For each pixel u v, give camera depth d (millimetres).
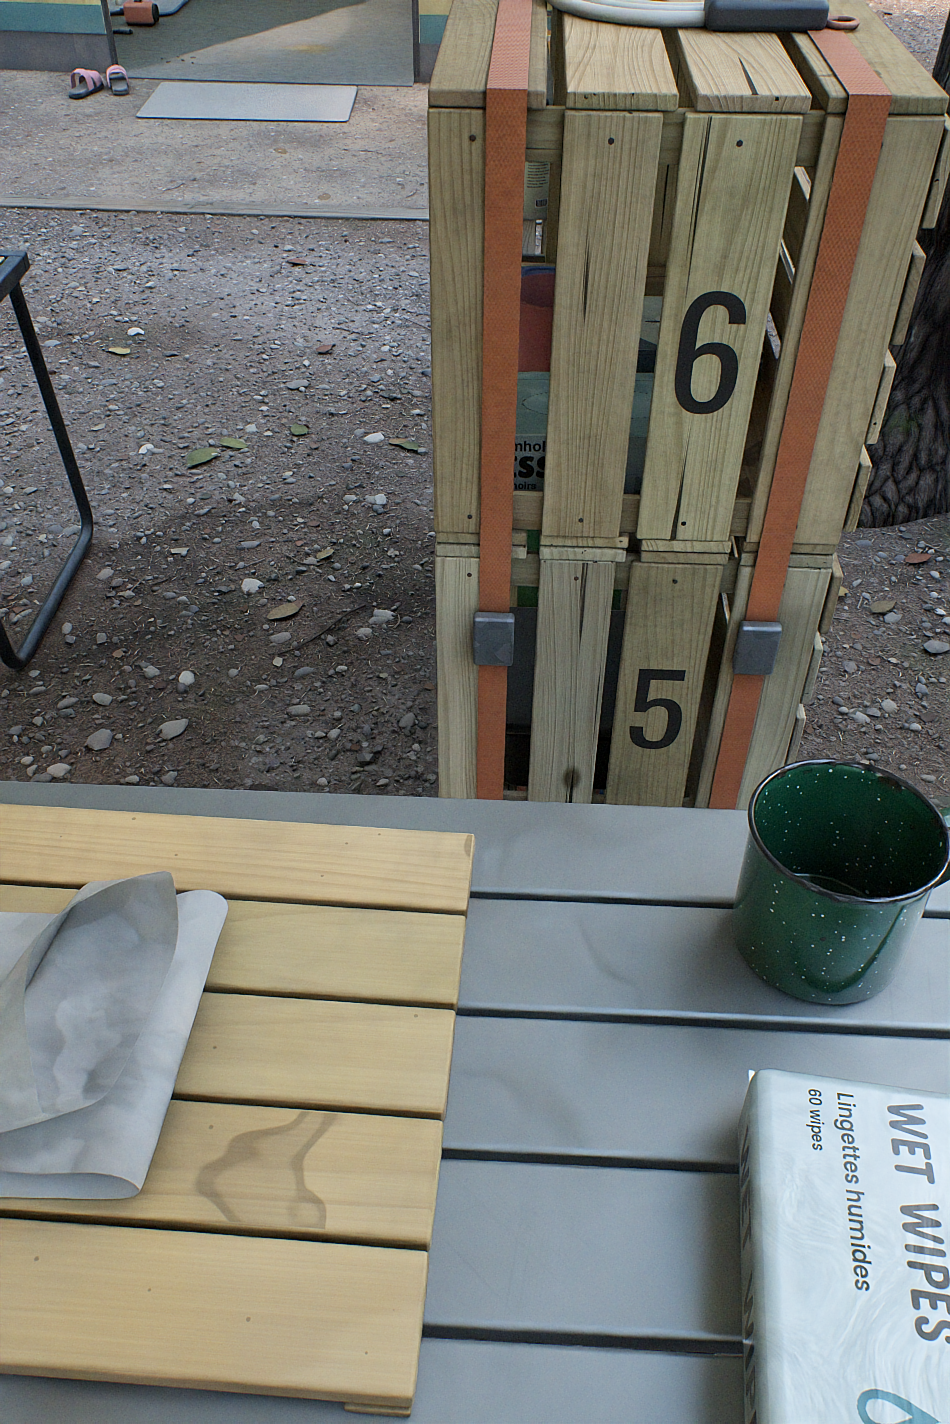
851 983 549
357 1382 424
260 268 3142
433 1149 490
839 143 753
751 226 788
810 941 535
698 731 1273
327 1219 468
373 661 1912
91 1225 466
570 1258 472
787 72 779
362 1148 490
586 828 646
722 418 877
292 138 3979
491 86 744
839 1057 541
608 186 775
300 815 652
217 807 656
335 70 4609
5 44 4497
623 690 1050
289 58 4735
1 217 3392
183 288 3042
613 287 818
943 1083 532
